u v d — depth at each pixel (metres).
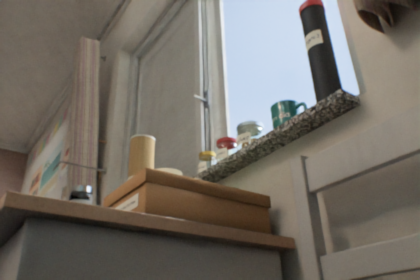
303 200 0.781
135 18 2.362
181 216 0.786
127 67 2.439
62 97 3.527
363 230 0.759
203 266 0.751
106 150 2.184
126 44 2.421
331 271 0.695
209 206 0.838
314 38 0.975
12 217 0.607
